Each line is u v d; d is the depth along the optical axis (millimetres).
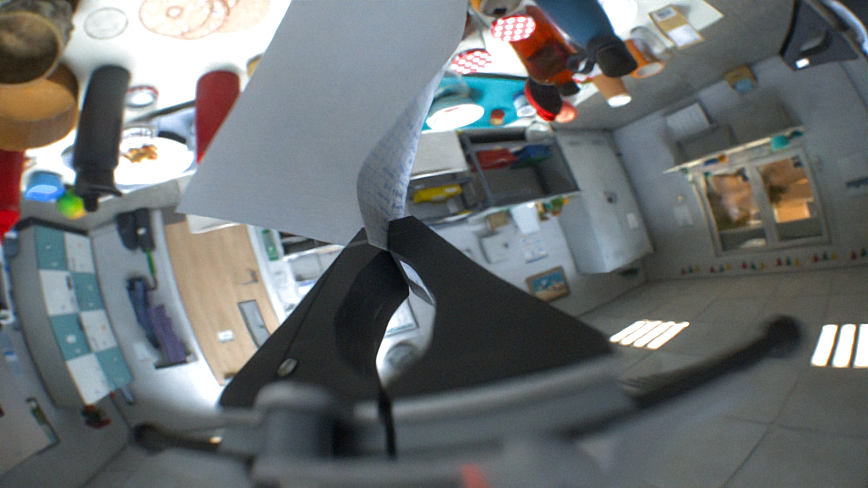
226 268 2449
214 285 2383
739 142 2361
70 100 231
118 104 254
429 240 98
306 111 173
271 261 2603
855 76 773
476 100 791
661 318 2619
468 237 3266
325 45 172
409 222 111
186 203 177
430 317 2994
